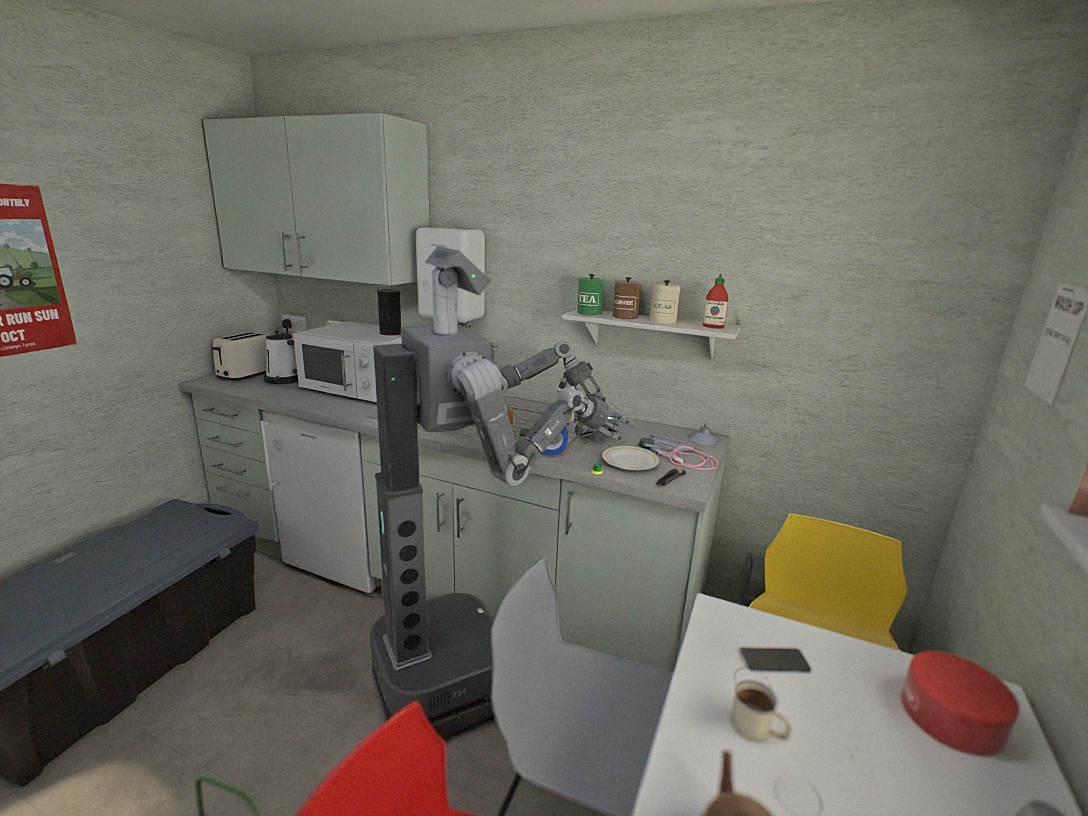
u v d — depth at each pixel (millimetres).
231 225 2630
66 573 1993
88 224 2200
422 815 1159
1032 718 1220
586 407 1854
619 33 2010
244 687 2100
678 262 2151
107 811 1659
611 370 2390
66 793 1704
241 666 2194
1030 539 1430
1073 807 1034
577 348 2425
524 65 2178
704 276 2127
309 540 2634
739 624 1468
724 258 2080
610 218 2209
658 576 1911
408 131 2312
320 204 2383
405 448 1669
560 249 2330
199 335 2694
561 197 2266
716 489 2103
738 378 2183
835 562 1866
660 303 2075
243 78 2683
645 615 1978
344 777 993
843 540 1847
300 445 2470
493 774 1813
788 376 2106
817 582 1901
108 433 2394
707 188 2036
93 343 2285
